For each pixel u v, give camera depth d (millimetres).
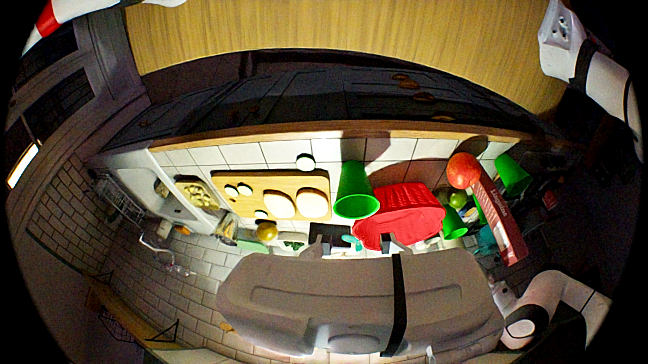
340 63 989
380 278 102
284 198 420
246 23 212
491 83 239
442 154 338
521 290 359
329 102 504
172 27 189
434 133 302
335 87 606
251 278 109
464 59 223
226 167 399
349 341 66
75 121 375
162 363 134
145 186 663
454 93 596
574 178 593
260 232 538
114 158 397
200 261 681
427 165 364
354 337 64
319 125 331
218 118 529
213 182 418
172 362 163
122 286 453
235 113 459
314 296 96
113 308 243
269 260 130
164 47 214
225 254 721
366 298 90
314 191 405
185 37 211
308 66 1011
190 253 707
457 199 379
